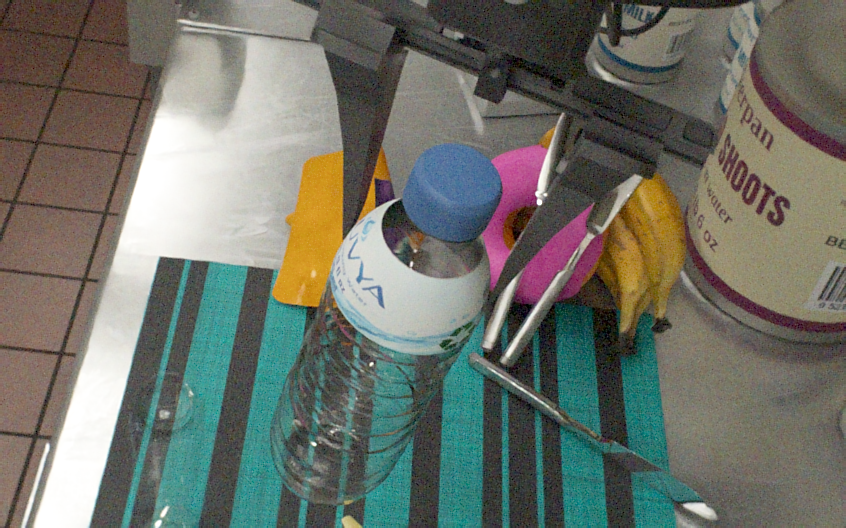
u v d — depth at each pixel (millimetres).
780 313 799
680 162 926
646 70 976
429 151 432
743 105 757
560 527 690
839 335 815
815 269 765
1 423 1732
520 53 366
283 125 894
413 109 926
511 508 694
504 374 747
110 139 2157
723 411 766
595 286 825
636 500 709
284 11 980
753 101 743
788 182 735
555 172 754
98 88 2245
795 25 759
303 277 771
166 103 893
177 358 734
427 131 911
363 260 451
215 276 782
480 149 905
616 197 747
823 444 759
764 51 730
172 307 760
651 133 454
